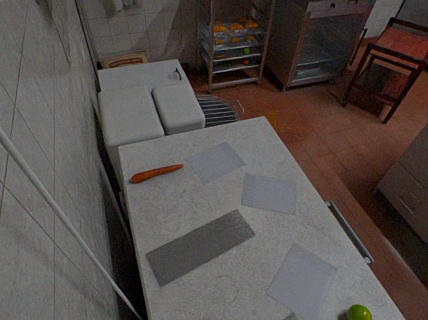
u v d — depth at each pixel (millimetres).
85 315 503
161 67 1937
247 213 881
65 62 930
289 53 2467
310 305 717
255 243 819
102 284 691
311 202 919
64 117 721
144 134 1201
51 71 699
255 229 847
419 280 1640
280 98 2688
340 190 2028
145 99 1341
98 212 874
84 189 752
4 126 363
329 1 2140
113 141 1169
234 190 934
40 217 408
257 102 2630
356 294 741
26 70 507
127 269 1225
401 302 1556
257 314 698
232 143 1072
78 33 1572
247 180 962
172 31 2541
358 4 2249
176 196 908
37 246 375
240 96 2675
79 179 722
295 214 886
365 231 1826
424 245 1772
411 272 1668
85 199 735
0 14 449
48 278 385
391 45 2363
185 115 1282
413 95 2838
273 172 992
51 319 364
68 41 1114
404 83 2637
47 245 409
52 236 437
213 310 699
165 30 2513
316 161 2195
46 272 383
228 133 1105
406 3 3142
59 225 482
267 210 892
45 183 464
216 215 871
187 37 2631
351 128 2465
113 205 1288
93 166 992
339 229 861
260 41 2510
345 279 764
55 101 666
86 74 1477
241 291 731
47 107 585
